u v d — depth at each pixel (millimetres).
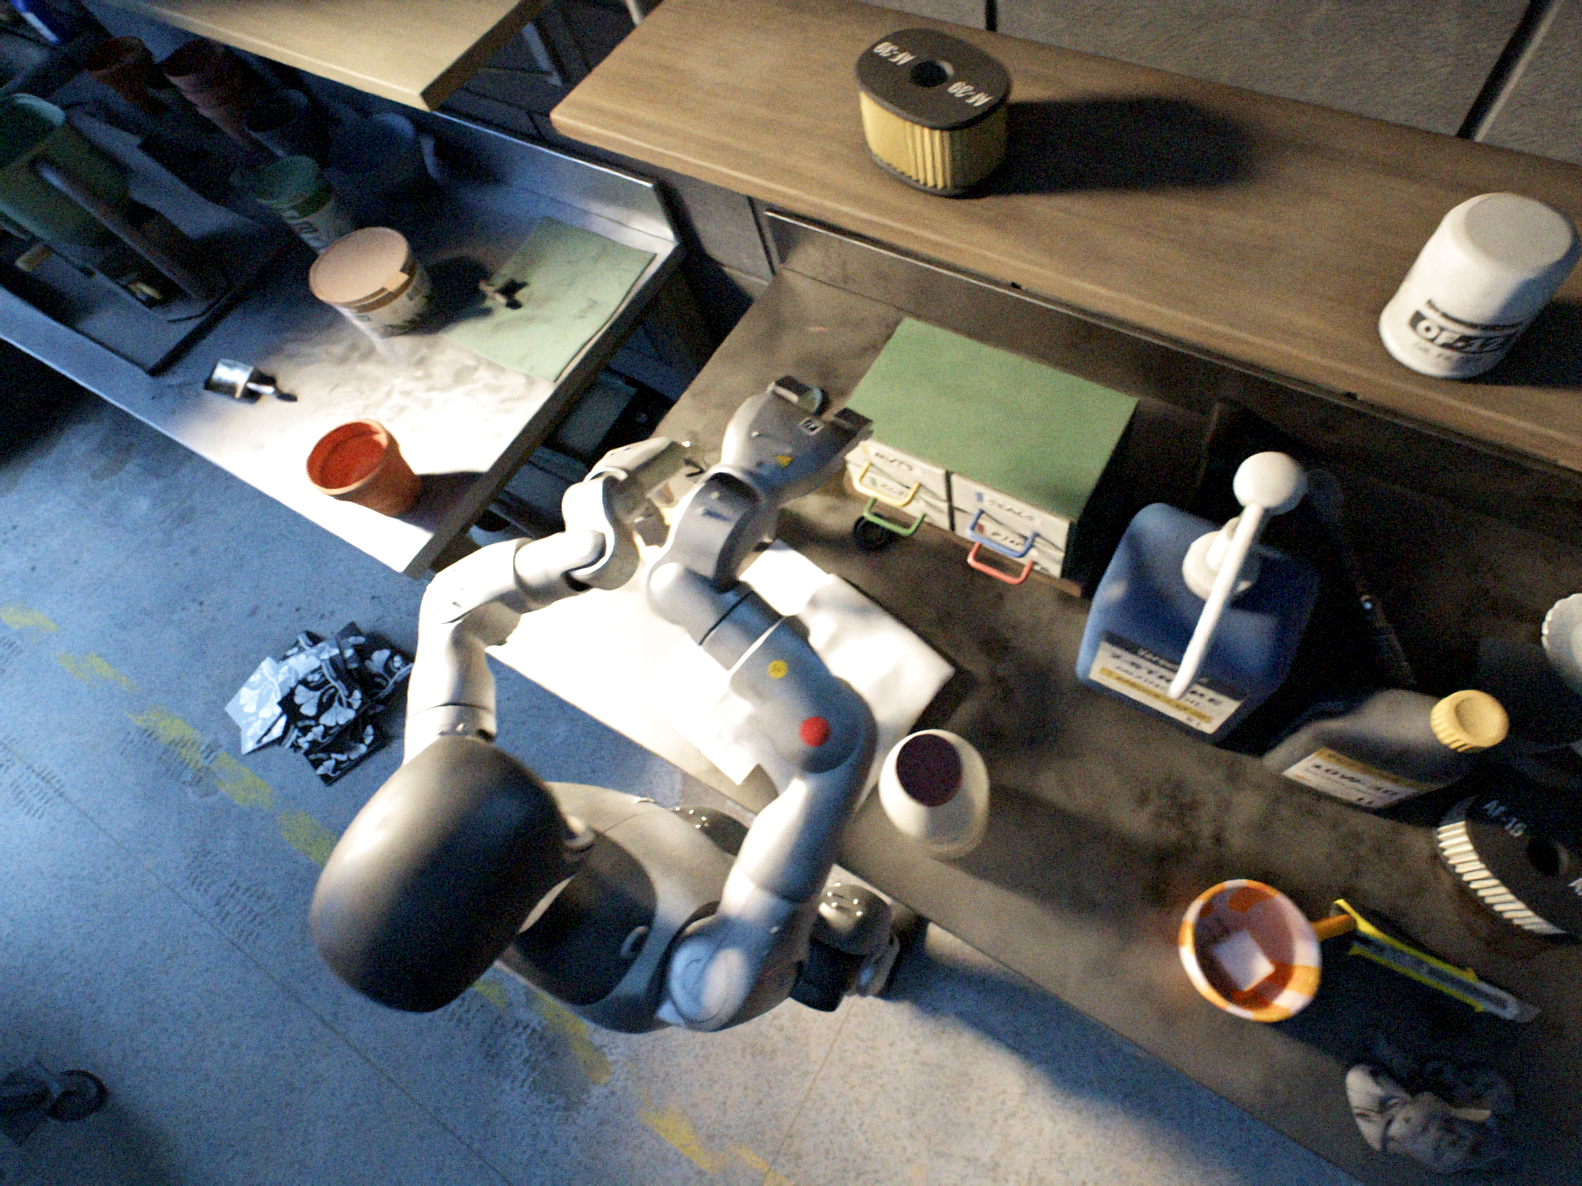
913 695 873
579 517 734
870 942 977
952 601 929
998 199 645
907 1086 1472
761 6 795
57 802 1898
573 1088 1528
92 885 1801
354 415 1193
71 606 2141
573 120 748
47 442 2413
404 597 2042
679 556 568
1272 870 773
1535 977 714
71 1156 1569
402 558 1073
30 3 1662
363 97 1390
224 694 1976
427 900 419
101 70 1542
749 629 564
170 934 1735
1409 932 739
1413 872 760
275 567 2125
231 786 1869
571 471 1861
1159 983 742
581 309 1236
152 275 1310
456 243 1334
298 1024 1629
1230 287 581
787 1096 1485
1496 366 530
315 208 1269
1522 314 474
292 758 1883
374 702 1896
